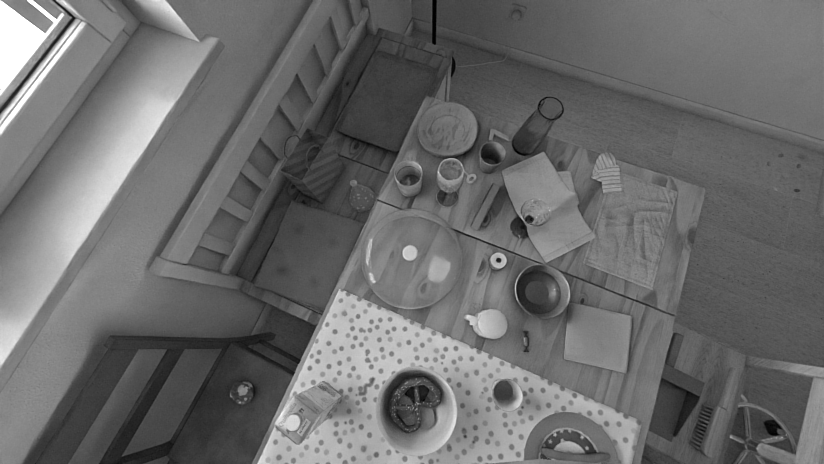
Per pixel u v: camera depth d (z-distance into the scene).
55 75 0.743
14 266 0.732
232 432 1.203
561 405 0.904
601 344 0.929
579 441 0.880
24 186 0.780
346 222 1.337
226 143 1.065
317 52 1.257
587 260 0.995
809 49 1.414
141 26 0.880
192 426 1.215
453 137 1.098
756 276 1.672
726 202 1.771
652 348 0.927
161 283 1.031
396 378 0.900
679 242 0.995
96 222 0.748
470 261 1.013
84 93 0.823
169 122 0.817
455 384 0.931
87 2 0.747
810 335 1.593
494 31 1.943
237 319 1.507
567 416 0.886
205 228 1.042
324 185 1.341
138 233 0.896
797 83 1.553
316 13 1.153
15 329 0.697
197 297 1.206
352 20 1.413
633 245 0.998
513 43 1.966
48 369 0.808
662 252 0.990
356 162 1.435
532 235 1.018
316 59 1.339
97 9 0.768
